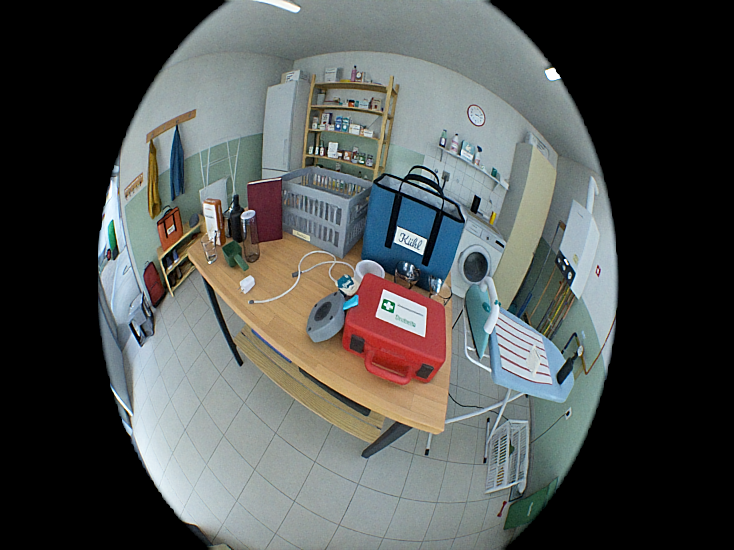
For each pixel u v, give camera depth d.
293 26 0.785
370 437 0.843
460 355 1.565
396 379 0.391
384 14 0.624
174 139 0.774
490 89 1.122
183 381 0.824
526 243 1.469
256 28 0.560
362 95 1.983
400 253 0.653
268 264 0.636
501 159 1.591
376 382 0.421
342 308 0.447
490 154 1.653
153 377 0.622
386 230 0.635
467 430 1.041
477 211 1.986
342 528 0.538
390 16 0.638
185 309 1.261
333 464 0.855
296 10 0.471
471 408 1.178
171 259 1.316
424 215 0.557
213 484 0.439
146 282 0.863
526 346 0.524
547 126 0.643
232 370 1.095
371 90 1.880
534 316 1.560
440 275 0.630
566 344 0.716
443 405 0.389
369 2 0.468
